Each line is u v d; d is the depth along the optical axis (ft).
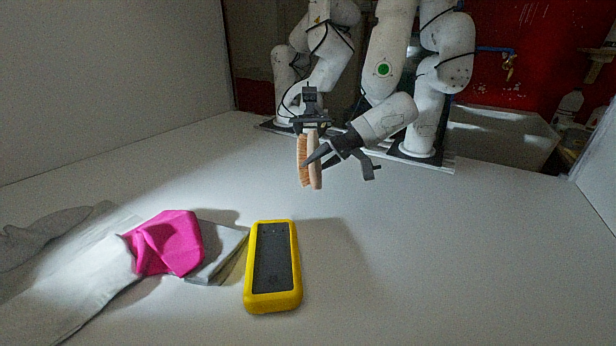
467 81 2.210
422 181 2.482
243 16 6.903
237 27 7.142
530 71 4.740
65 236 1.706
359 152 1.762
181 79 3.435
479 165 2.821
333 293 1.403
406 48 1.521
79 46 2.420
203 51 3.627
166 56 3.179
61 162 2.516
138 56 2.897
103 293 1.305
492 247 1.740
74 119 2.524
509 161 4.116
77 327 1.183
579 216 2.069
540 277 1.534
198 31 3.481
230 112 4.261
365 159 1.714
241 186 2.310
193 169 2.553
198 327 1.222
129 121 2.983
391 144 3.238
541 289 1.461
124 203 2.041
